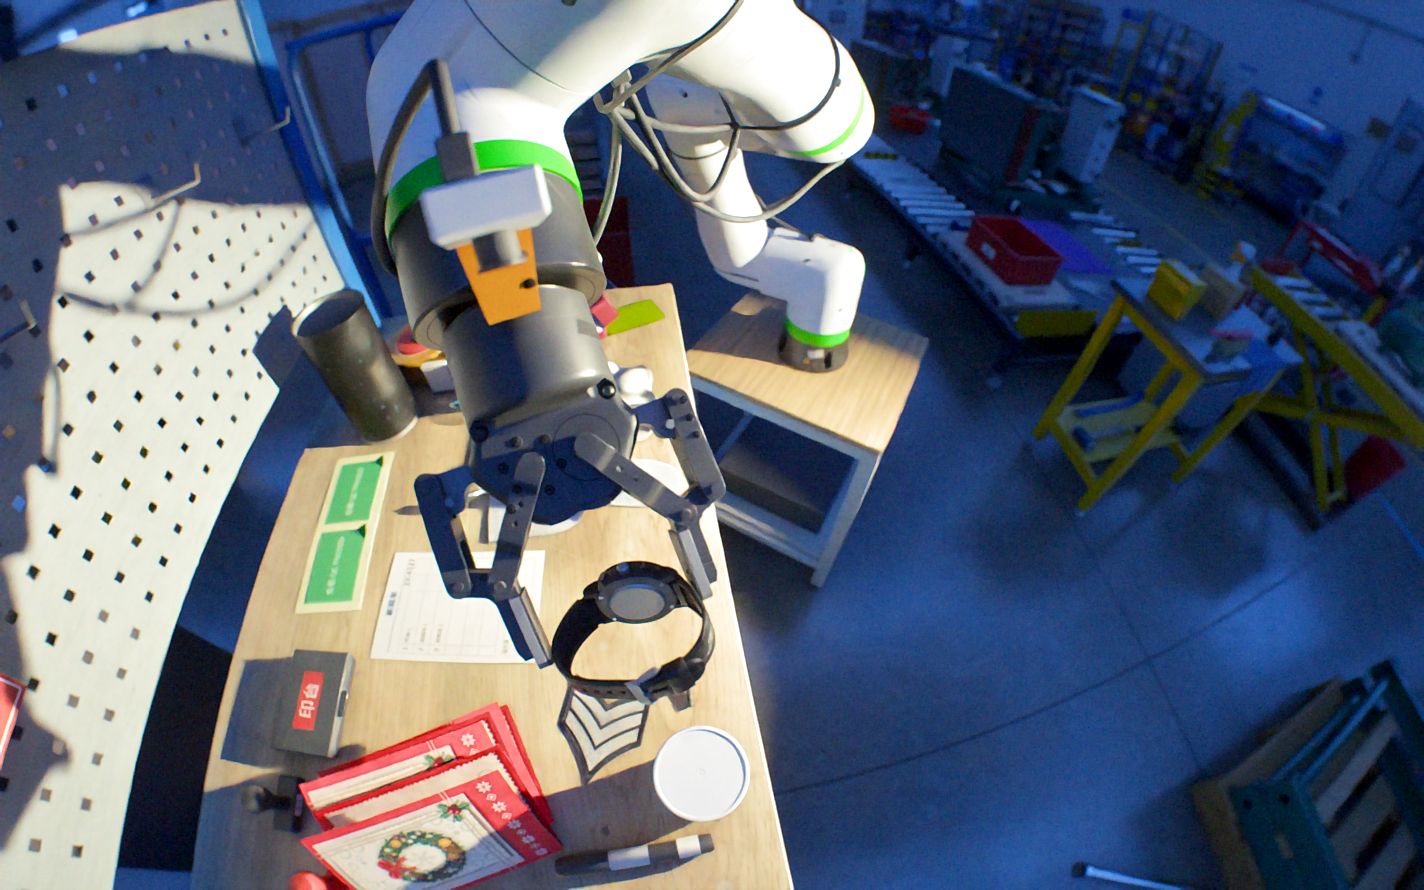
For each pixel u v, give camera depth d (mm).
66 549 215
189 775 407
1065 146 2644
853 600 1325
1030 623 1266
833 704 1131
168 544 326
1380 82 3111
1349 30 3236
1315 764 641
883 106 3997
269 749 349
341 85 2992
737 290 2332
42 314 204
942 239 2265
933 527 1490
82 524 234
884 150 3222
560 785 376
